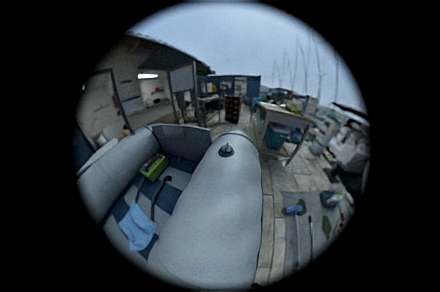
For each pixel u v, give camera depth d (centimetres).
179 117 306.9
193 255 7.2
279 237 37.3
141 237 17.8
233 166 28.6
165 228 14.3
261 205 24.3
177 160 77.7
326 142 95.6
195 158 74.3
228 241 11.3
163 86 377.0
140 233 19.6
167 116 244.1
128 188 42.7
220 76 502.0
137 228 21.3
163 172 63.0
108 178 25.0
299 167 104.1
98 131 111.6
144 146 60.0
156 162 57.6
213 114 206.1
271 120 81.6
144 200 38.9
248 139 46.0
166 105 228.5
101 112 109.1
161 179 56.8
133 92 109.4
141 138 58.6
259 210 21.7
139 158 54.4
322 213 36.5
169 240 9.9
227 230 13.4
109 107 137.5
